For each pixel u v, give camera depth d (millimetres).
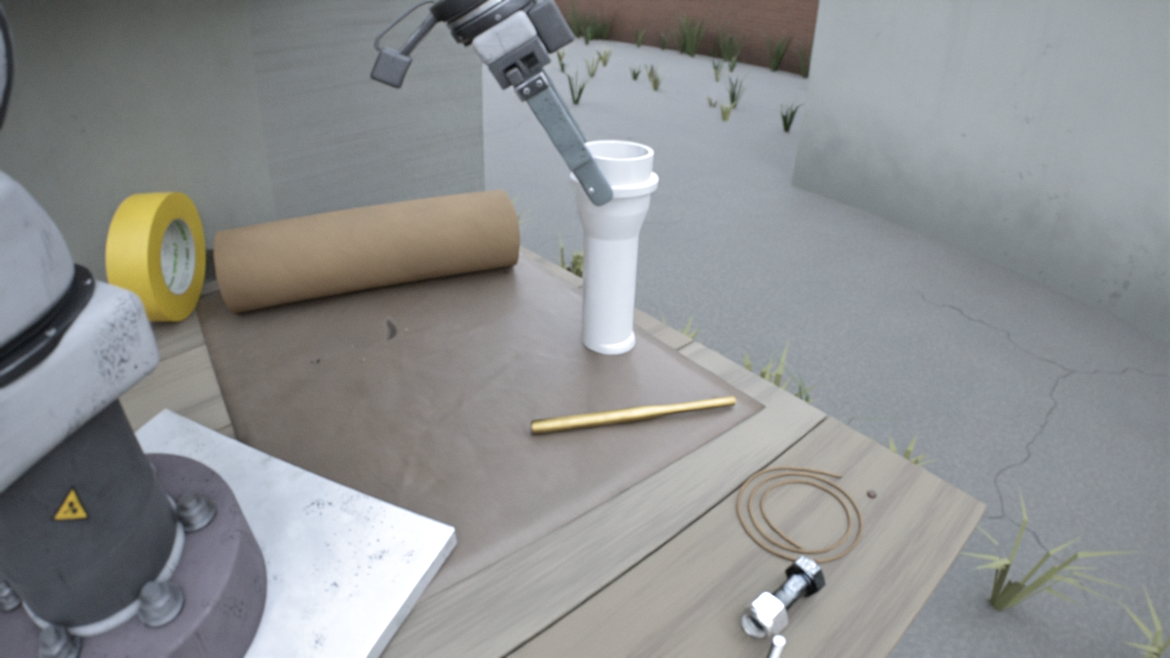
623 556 368
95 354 185
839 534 393
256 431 424
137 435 379
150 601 220
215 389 462
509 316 594
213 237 612
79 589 196
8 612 197
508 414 471
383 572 319
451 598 330
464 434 447
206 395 454
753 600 326
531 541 371
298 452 411
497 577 346
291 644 271
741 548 379
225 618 245
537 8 382
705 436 467
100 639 205
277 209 658
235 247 516
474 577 344
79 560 194
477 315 593
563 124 405
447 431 448
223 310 567
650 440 459
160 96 501
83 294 191
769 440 470
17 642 186
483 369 517
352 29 624
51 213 458
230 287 518
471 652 302
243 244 520
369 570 319
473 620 319
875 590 354
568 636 317
